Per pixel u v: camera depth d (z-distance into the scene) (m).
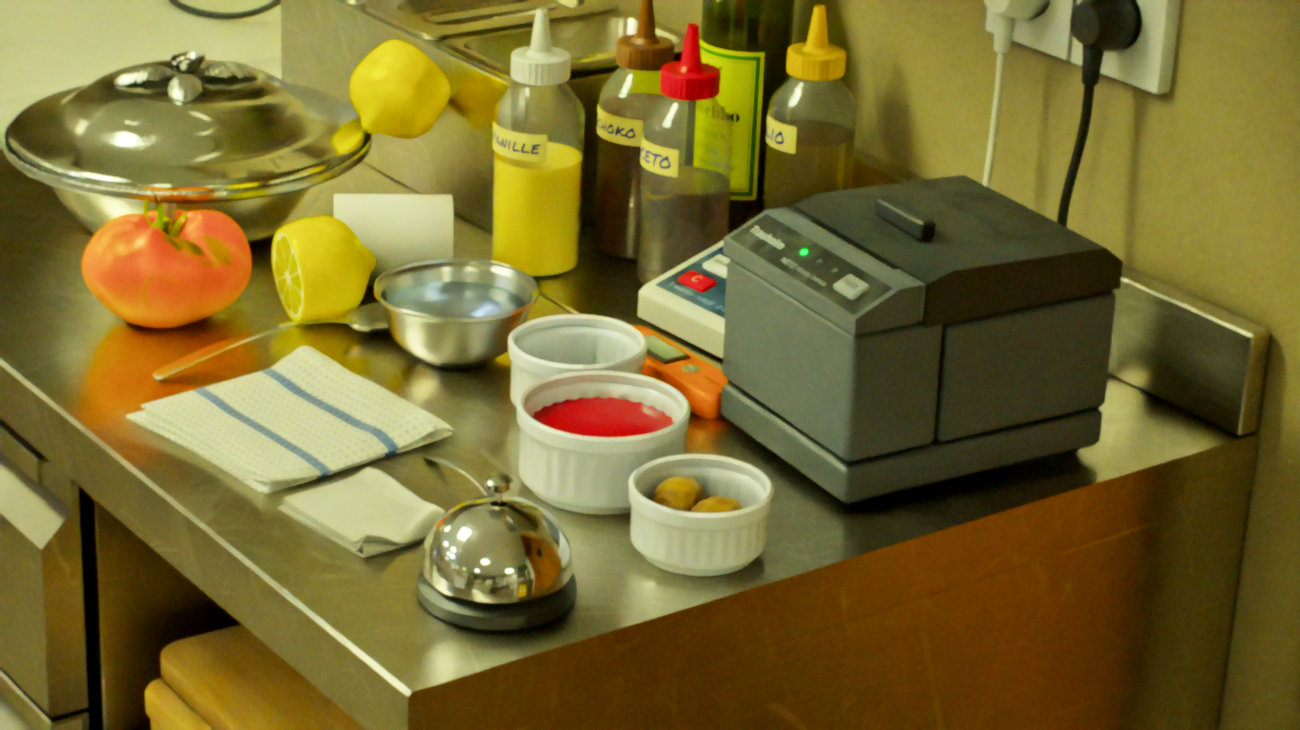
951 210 1.687
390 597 1.498
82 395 1.725
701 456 1.583
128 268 1.783
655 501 1.560
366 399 1.710
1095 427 1.690
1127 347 1.801
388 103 1.985
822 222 1.670
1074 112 1.827
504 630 1.468
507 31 2.067
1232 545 1.769
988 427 1.646
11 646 1.911
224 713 1.787
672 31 2.085
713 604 1.511
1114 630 1.727
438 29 2.057
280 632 1.511
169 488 1.609
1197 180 1.749
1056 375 1.659
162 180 1.882
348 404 1.710
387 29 2.080
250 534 1.559
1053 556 1.669
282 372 1.749
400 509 1.588
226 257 1.811
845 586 1.569
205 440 1.653
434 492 1.619
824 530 1.594
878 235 1.641
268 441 1.660
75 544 1.844
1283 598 1.760
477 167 2.014
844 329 1.577
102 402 1.717
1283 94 1.677
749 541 1.534
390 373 1.777
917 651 1.624
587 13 2.115
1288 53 1.668
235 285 1.811
